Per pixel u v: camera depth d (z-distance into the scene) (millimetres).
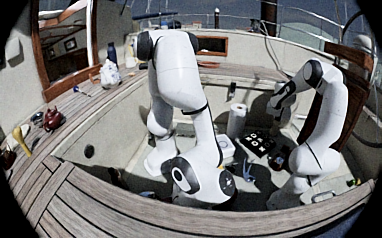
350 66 358
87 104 560
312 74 348
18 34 227
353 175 462
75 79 829
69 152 357
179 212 204
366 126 496
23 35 275
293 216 164
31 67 431
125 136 745
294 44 1115
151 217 190
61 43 1778
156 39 362
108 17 1070
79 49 1831
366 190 103
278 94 679
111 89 715
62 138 339
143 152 865
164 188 647
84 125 440
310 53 1085
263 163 773
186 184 314
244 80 932
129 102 763
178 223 185
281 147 880
